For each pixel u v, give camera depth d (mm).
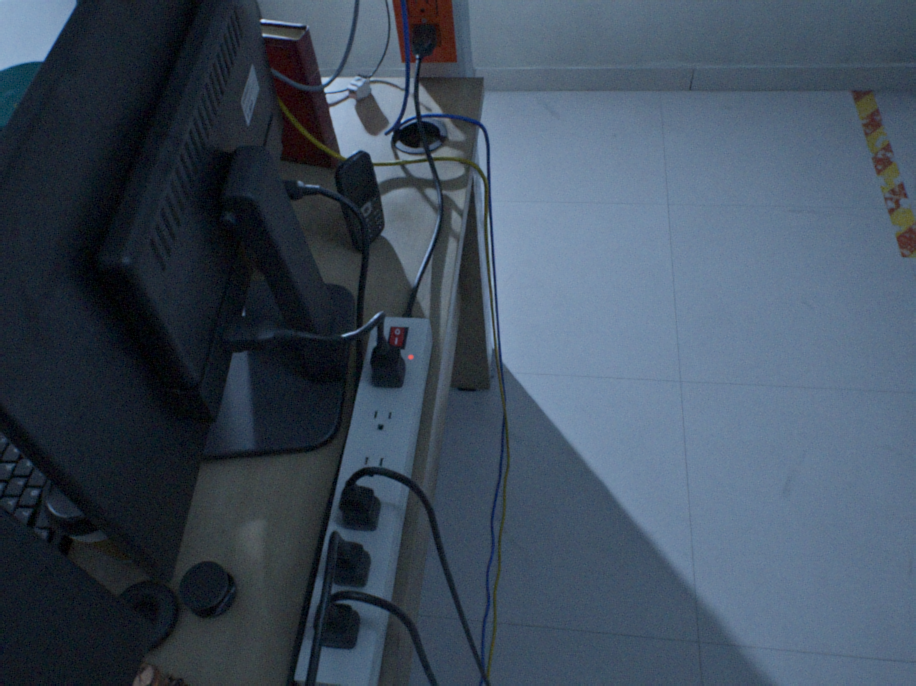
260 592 617
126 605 462
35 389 358
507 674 1255
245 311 778
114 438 437
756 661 1234
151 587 614
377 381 670
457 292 1282
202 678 581
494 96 2164
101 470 422
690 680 1226
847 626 1254
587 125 2055
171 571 523
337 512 611
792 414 1491
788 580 1305
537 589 1333
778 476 1418
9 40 1645
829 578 1301
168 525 516
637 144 1993
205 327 515
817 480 1407
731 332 1617
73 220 389
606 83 2114
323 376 710
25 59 1696
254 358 741
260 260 579
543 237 1826
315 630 453
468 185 886
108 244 411
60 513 555
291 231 598
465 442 1517
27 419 351
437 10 900
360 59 2154
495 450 1501
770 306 1649
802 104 2030
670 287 1703
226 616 608
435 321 766
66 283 383
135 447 464
